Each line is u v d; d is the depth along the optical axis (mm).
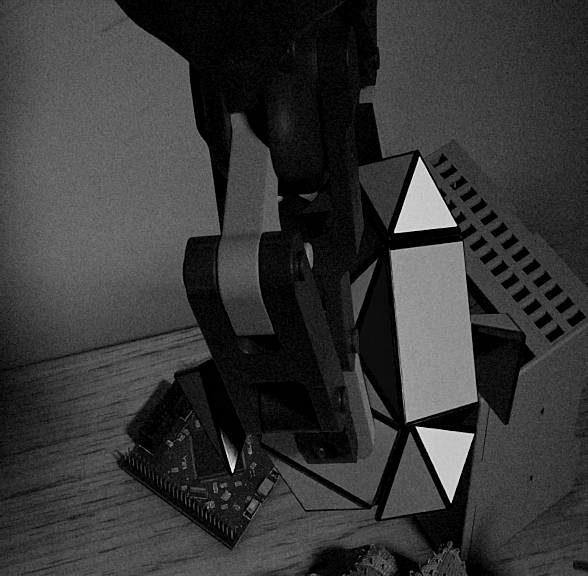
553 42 706
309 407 320
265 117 296
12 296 707
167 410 689
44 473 674
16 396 701
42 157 661
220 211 328
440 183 644
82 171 673
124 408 698
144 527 656
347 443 359
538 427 614
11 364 734
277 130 292
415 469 384
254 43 281
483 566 646
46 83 638
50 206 680
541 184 762
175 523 658
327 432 357
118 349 720
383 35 674
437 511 389
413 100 703
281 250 280
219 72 287
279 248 280
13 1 609
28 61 629
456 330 394
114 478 673
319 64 310
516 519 647
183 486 665
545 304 601
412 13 671
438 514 637
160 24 284
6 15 612
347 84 310
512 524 647
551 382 600
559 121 739
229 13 276
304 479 410
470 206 637
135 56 643
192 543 651
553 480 651
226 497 662
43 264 700
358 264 373
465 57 696
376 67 384
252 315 288
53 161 665
